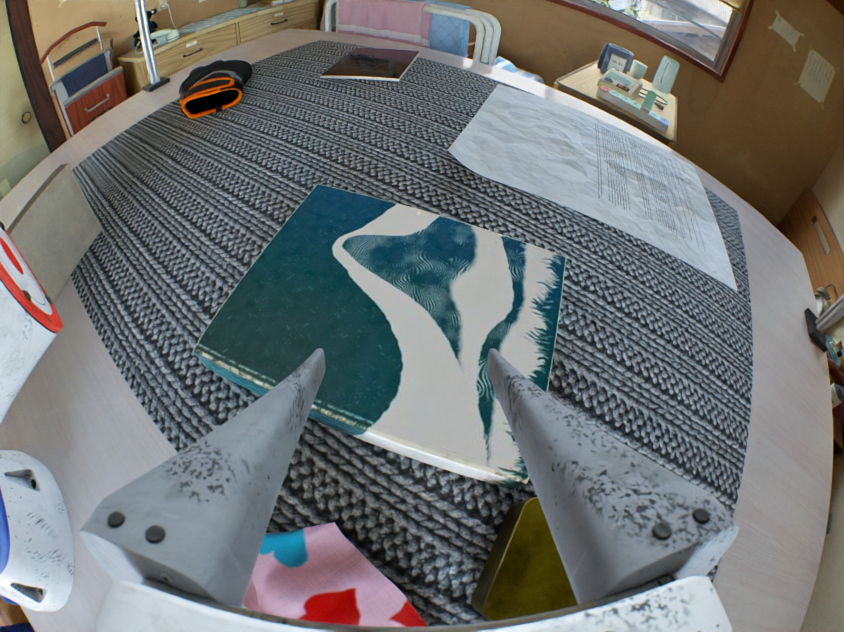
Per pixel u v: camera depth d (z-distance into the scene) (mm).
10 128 746
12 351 91
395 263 279
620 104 858
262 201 353
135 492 55
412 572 185
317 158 402
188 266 298
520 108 539
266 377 218
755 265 398
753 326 325
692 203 453
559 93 626
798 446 234
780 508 196
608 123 573
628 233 379
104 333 247
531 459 98
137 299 272
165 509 53
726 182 1429
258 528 71
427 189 380
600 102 844
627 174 461
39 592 87
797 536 173
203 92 435
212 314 272
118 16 947
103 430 202
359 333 243
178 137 435
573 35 1444
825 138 795
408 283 269
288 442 102
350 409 213
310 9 1594
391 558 189
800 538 170
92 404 211
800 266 436
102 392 219
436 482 220
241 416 95
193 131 444
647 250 368
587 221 381
